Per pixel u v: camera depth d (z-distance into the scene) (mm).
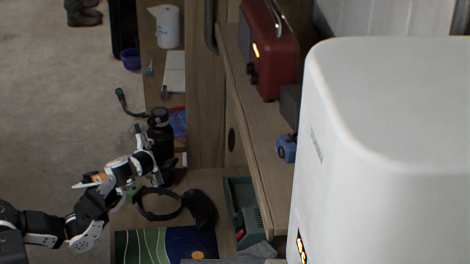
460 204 797
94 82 4266
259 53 1560
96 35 4682
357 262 876
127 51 4392
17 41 4634
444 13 1106
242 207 2127
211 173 2261
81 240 1753
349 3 1594
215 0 1875
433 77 888
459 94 862
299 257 1052
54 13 4918
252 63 1635
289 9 1919
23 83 4261
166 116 2025
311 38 1869
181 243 2037
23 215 1674
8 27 4778
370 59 914
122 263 1979
